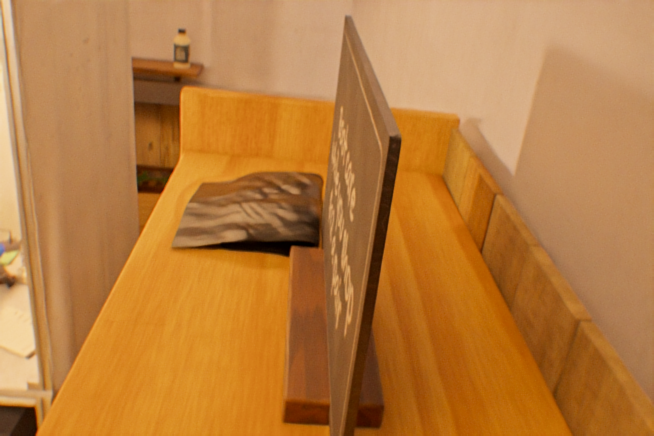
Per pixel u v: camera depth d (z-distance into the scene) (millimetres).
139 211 2262
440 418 324
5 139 1942
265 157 636
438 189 610
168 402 313
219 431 300
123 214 1874
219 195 517
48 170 1298
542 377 364
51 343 1434
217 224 469
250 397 323
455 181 596
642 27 356
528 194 502
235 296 405
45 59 1224
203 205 498
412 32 1072
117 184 1809
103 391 315
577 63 434
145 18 2367
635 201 348
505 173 559
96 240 1617
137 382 323
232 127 622
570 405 332
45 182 1299
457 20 774
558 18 472
